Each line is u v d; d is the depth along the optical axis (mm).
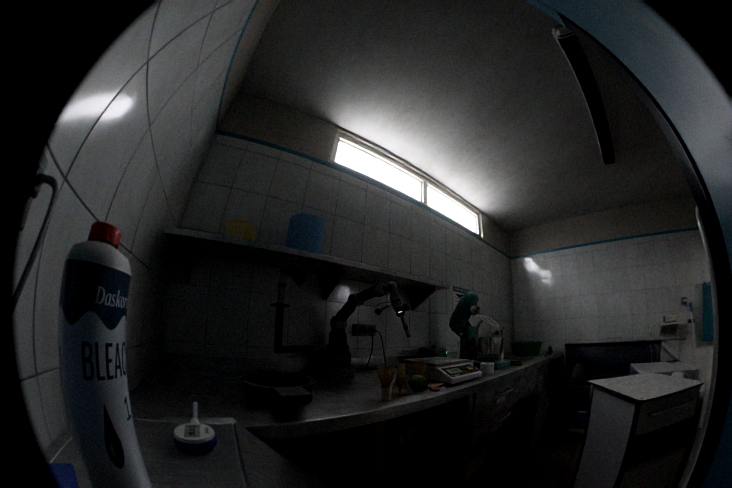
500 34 559
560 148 1304
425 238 1795
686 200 1063
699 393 347
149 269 494
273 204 1050
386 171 1686
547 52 574
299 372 1080
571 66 578
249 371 917
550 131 1169
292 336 1090
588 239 2135
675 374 549
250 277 969
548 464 1416
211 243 687
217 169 833
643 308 1601
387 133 1424
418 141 1502
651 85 62
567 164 1456
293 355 1084
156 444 166
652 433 556
